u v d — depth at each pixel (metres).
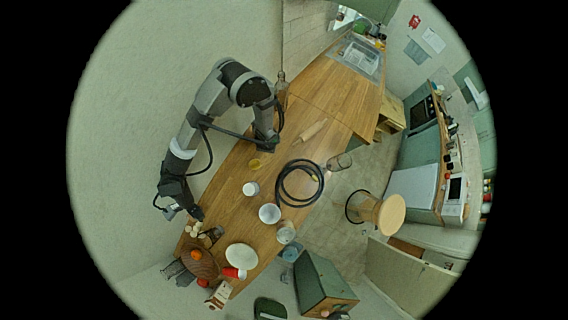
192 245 0.425
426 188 0.681
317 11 0.315
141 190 0.189
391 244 1.180
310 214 1.348
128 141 0.123
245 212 0.512
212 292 0.308
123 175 0.125
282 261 1.152
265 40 0.295
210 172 0.511
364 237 1.251
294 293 0.670
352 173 1.449
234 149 0.575
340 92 0.653
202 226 0.490
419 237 0.690
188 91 0.214
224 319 0.209
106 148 0.071
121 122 0.093
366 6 0.097
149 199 0.224
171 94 0.177
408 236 0.868
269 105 0.266
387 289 0.515
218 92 0.144
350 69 0.712
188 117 0.159
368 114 0.623
